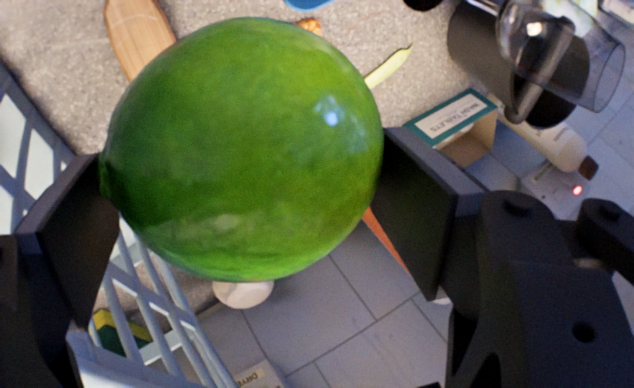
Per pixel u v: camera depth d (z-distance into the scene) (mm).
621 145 509
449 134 461
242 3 281
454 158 549
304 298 520
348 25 348
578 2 447
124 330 180
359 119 64
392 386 420
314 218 62
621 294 388
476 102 488
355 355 456
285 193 58
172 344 310
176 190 55
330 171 60
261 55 56
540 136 473
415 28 390
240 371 476
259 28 61
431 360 426
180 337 259
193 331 313
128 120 57
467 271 55
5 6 156
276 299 530
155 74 57
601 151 517
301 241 64
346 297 506
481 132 544
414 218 70
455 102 494
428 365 424
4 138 221
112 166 60
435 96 484
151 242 64
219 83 54
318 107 58
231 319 527
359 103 65
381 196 87
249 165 54
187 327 317
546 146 467
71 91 246
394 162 78
